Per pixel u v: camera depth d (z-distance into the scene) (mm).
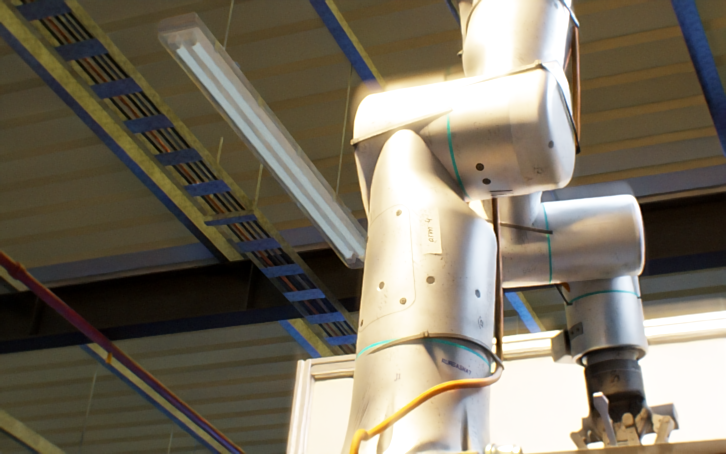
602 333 1701
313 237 7406
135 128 5586
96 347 8636
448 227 1237
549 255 1660
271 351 8669
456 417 1143
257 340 8617
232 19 5894
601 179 6708
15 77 6398
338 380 2719
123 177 7062
